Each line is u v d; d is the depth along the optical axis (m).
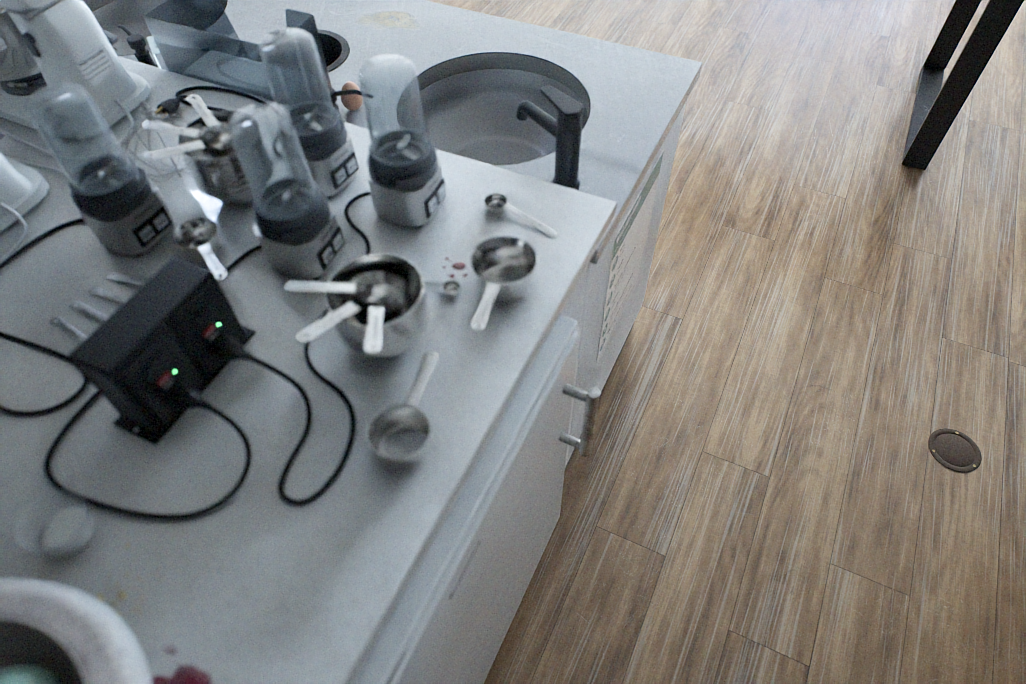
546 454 1.176
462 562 0.875
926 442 1.854
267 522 0.752
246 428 0.826
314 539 0.739
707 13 3.271
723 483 1.793
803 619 1.582
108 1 1.735
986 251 2.282
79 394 0.856
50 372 0.882
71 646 0.587
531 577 1.550
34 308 0.950
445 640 0.941
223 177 0.987
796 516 1.734
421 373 0.821
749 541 1.697
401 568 0.718
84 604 0.613
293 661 0.665
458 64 1.492
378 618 0.688
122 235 0.968
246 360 0.888
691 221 2.399
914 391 1.953
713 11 3.281
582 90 1.412
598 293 1.318
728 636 1.563
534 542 1.404
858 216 2.397
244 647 0.674
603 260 1.251
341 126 1.041
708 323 2.120
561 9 3.323
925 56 3.005
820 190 2.484
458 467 0.788
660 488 1.788
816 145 2.643
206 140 1.008
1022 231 2.335
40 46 1.078
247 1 1.650
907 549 1.677
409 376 0.867
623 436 1.884
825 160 2.587
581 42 1.505
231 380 0.869
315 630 0.682
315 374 0.866
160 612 0.696
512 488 1.007
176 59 1.497
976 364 2.006
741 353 2.047
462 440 0.809
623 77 1.418
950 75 2.260
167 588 0.710
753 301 2.170
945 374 1.987
